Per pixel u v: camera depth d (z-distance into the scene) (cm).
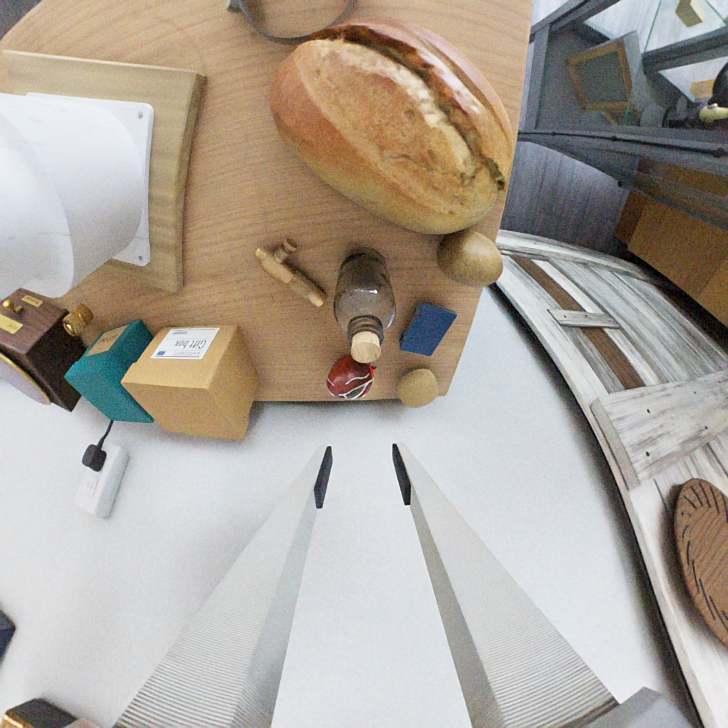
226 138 10.7
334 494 25.9
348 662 12.7
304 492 6.0
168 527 20.5
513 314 51.3
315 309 21.9
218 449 29.1
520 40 5.9
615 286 60.7
